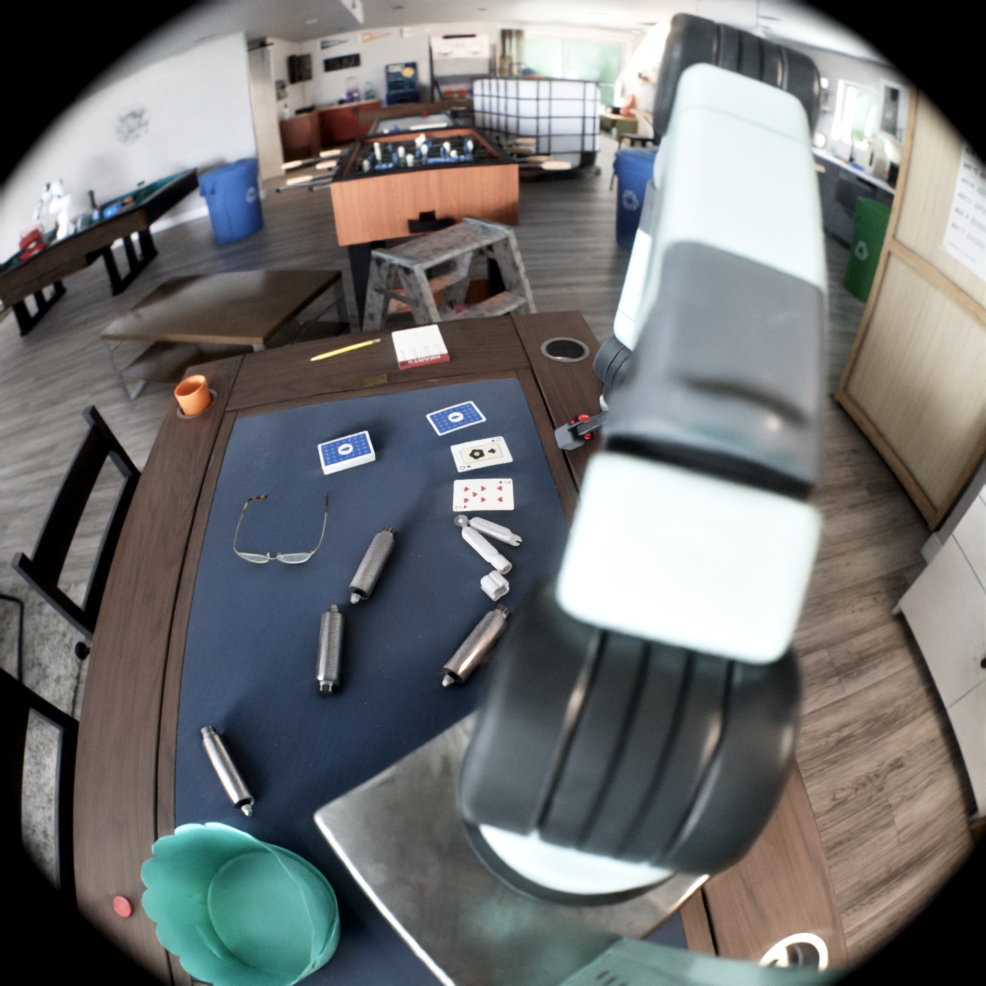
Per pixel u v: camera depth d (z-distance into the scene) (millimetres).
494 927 252
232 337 1844
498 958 236
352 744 565
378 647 654
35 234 2815
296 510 808
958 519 1418
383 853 286
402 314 2755
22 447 2186
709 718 158
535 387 1007
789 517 159
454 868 281
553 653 176
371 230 1986
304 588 712
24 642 1360
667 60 204
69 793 536
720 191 183
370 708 597
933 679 1277
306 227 4023
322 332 2350
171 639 646
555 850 213
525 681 171
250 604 692
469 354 1088
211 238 4218
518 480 845
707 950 378
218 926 383
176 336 1919
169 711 572
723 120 188
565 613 189
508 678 172
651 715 161
